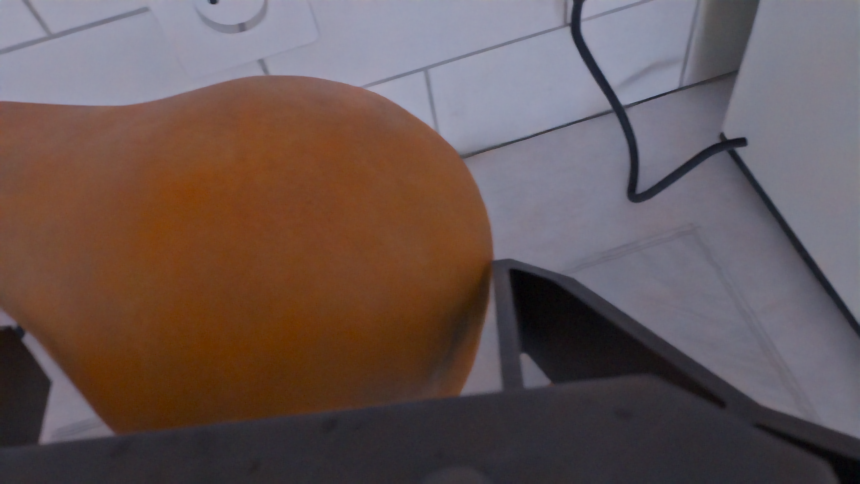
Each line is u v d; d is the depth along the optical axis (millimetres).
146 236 86
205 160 88
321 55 465
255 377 85
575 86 555
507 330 84
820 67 402
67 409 507
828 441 72
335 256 85
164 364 86
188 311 84
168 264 84
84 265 91
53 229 97
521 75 529
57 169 103
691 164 503
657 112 582
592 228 531
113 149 97
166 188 87
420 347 93
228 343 84
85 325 92
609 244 522
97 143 101
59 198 99
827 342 462
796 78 427
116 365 89
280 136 89
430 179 95
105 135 102
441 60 496
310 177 87
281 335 84
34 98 431
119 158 95
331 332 85
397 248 89
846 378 448
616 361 94
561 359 107
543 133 589
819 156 428
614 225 530
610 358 95
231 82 102
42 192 102
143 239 86
